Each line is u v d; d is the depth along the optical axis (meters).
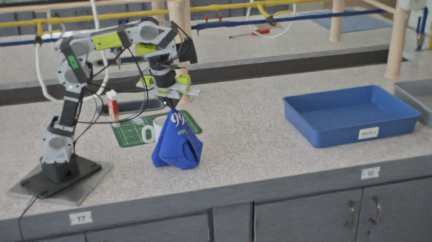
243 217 1.585
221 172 1.537
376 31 2.838
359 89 1.923
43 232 1.407
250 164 1.575
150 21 1.276
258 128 1.796
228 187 1.482
